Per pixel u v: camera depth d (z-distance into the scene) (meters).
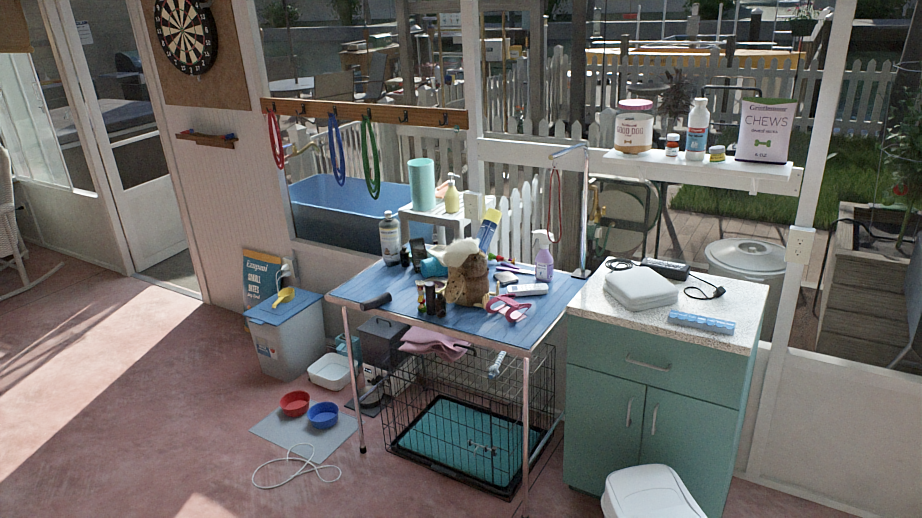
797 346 3.196
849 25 1.658
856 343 2.999
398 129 5.172
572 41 7.329
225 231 3.623
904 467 2.060
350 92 7.250
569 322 2.018
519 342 1.951
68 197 4.595
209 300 4.004
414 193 2.909
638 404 1.998
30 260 4.910
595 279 2.145
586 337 2.005
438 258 2.384
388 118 2.620
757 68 6.753
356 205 3.771
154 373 3.324
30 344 3.683
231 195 3.454
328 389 3.104
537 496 2.387
